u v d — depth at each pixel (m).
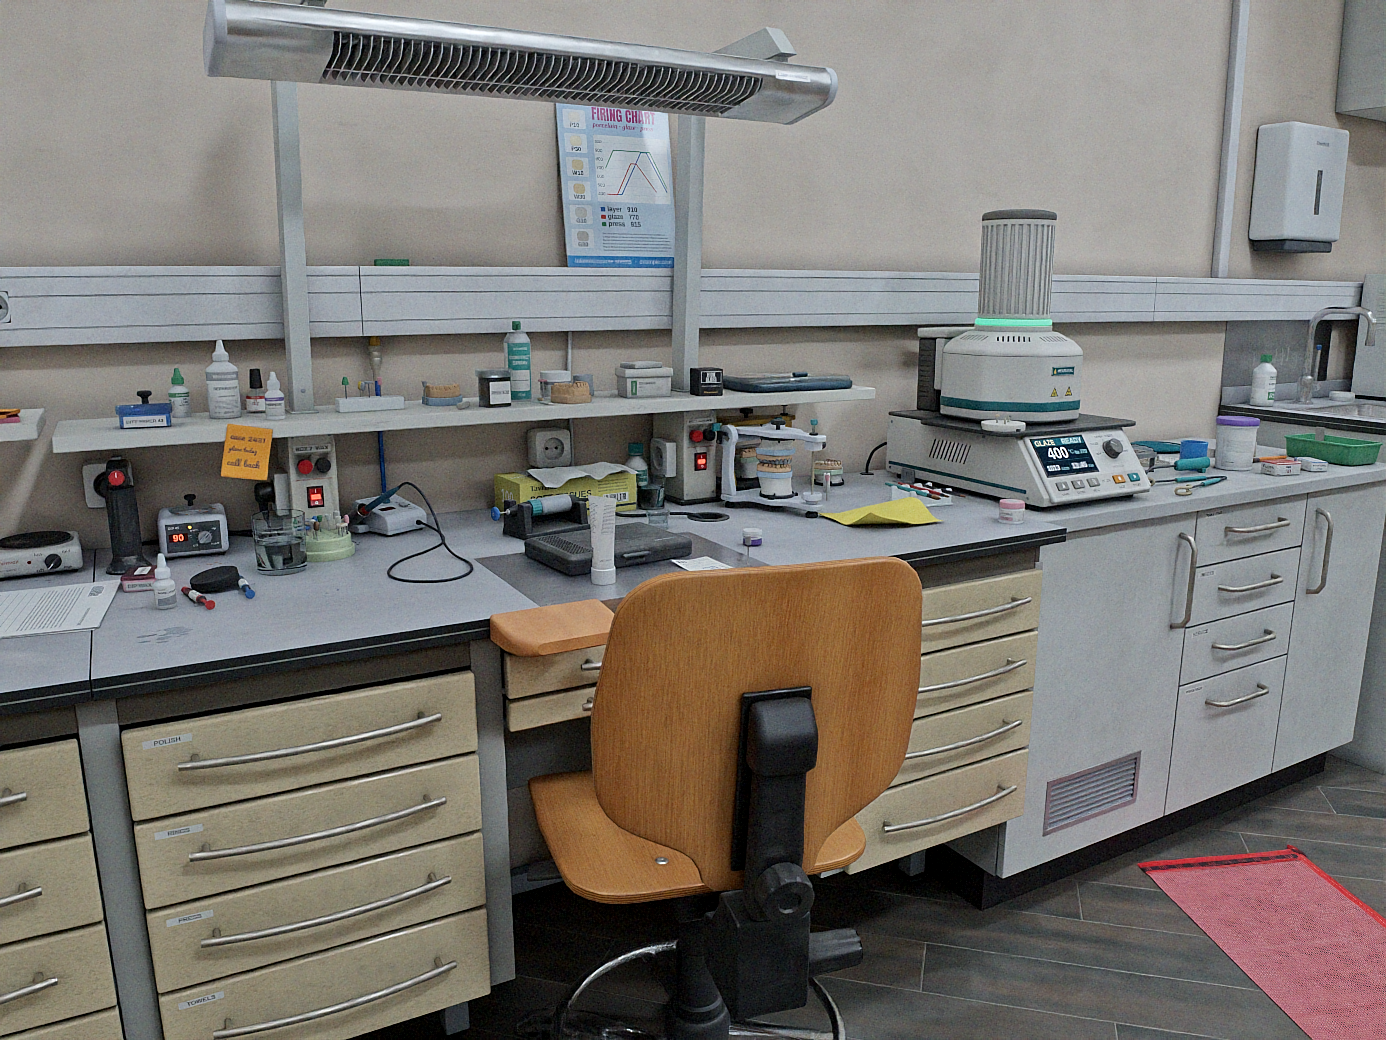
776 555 1.561
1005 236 1.996
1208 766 2.259
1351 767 2.650
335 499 1.621
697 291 1.893
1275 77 2.796
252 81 1.592
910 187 2.249
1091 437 1.989
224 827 1.170
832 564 1.021
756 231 2.081
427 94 1.724
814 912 2.051
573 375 1.861
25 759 1.056
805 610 1.031
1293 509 2.242
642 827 1.096
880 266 2.248
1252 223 2.833
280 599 1.336
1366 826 2.351
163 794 1.130
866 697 1.111
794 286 2.078
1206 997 1.782
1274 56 2.779
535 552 1.517
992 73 2.305
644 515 1.818
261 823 1.190
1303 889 2.100
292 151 1.508
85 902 1.109
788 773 1.043
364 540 1.653
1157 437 2.812
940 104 2.249
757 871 1.075
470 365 1.846
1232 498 2.081
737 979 1.110
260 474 1.483
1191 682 2.177
